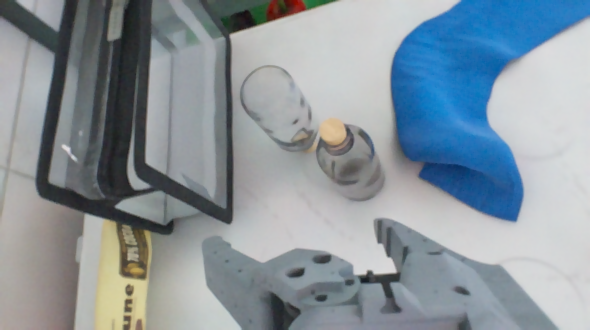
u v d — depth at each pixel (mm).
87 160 279
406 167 339
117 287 332
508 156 287
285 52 414
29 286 451
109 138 279
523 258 292
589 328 268
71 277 505
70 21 310
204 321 351
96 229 417
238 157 392
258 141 391
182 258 376
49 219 492
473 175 317
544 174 305
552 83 324
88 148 284
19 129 479
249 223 367
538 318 103
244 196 377
